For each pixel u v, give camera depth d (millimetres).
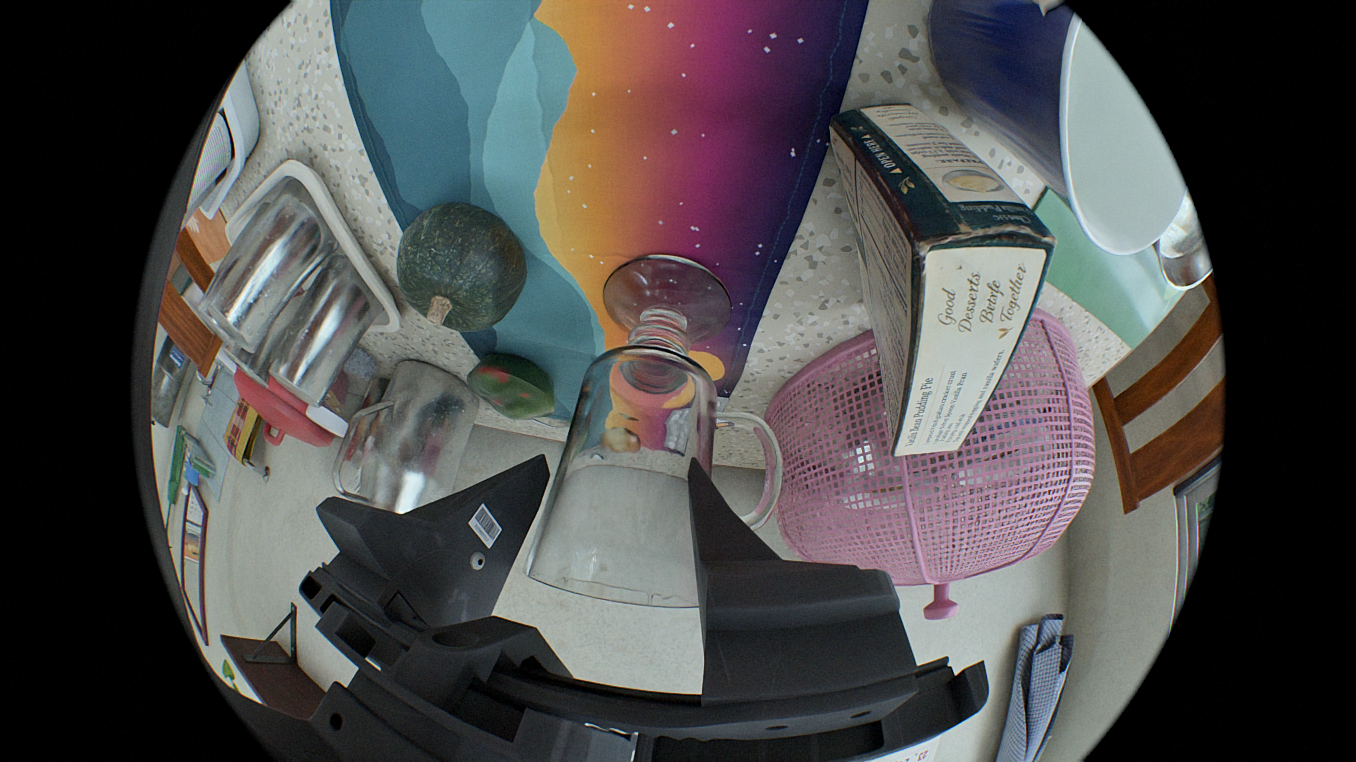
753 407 289
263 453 364
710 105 94
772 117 94
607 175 125
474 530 84
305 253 110
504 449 453
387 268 175
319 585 52
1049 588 335
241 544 241
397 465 241
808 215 130
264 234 74
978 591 363
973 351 64
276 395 219
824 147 100
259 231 71
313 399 141
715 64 79
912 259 51
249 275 70
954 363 69
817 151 103
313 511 347
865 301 151
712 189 127
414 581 60
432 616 62
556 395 315
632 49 76
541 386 252
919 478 143
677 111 97
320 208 104
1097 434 359
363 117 77
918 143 58
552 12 59
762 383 255
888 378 121
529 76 82
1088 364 145
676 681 320
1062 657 188
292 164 70
